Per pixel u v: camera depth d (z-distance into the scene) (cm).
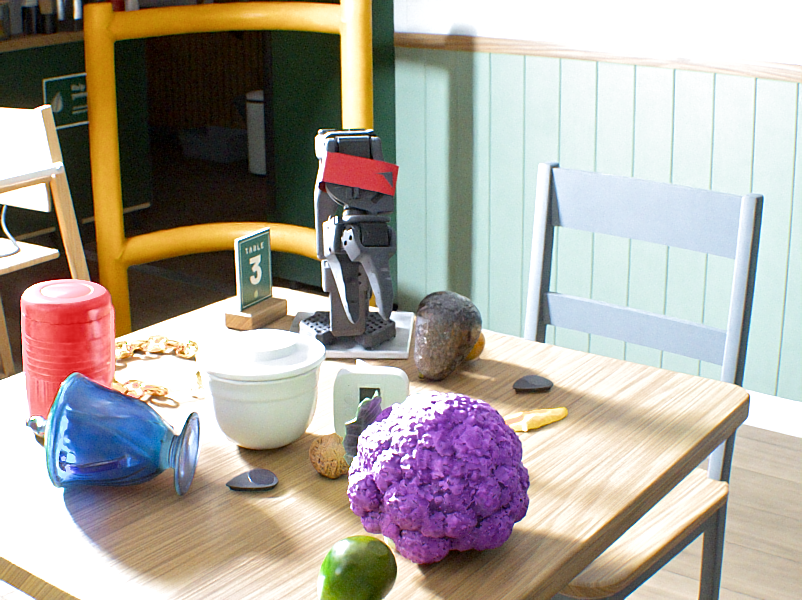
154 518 97.5
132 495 101.6
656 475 104.2
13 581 90.4
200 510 99.0
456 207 342.7
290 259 411.3
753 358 295.2
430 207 348.6
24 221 456.4
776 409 294.2
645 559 148.1
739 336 163.4
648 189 170.8
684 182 295.4
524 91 318.5
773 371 292.4
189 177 618.5
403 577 88.4
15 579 90.1
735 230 162.5
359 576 79.6
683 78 287.9
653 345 174.6
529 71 315.6
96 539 93.8
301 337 113.5
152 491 102.4
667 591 223.9
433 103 338.3
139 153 497.3
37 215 461.0
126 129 489.0
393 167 112.4
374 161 112.1
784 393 291.8
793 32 266.5
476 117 330.2
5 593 223.5
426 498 86.0
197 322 147.5
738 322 163.2
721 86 281.9
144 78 491.2
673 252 302.5
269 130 402.6
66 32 456.9
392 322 138.0
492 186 332.9
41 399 110.5
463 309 123.8
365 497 88.3
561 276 326.1
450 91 333.5
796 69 268.0
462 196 340.3
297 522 97.0
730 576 228.0
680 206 167.9
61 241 473.2
